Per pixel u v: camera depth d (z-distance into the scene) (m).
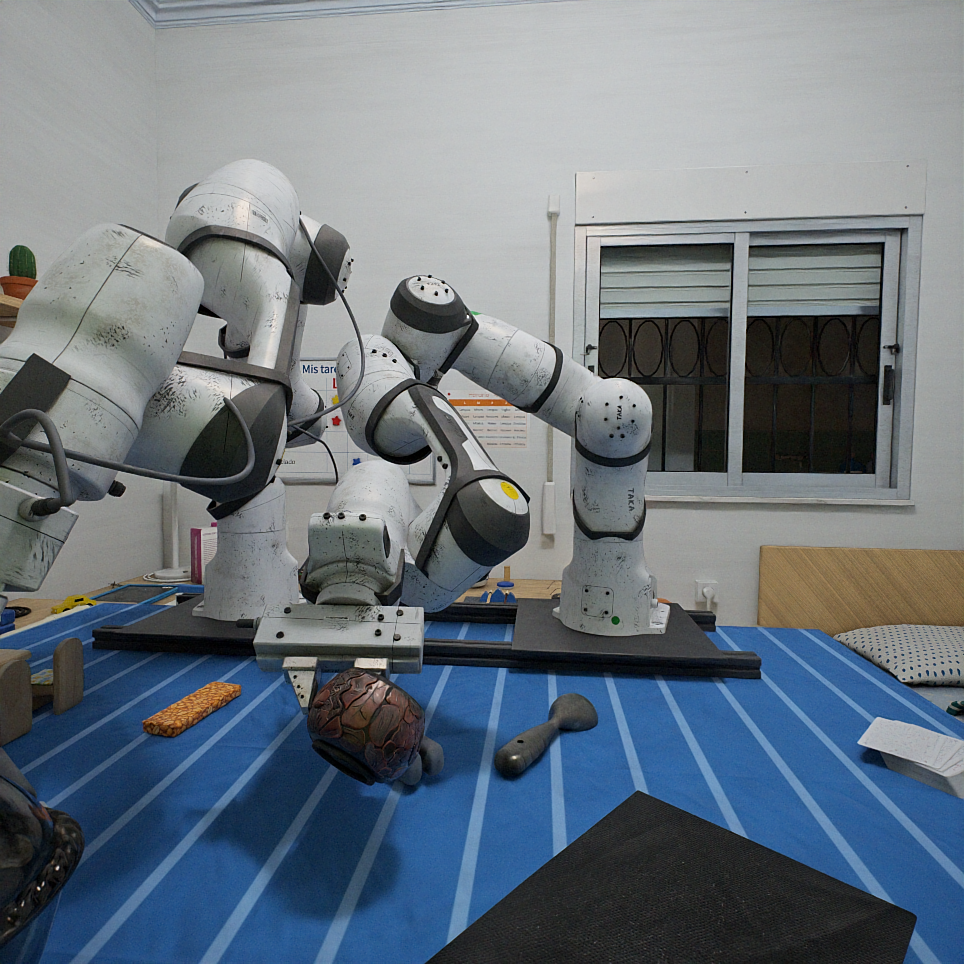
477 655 0.877
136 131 2.058
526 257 2.046
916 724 0.702
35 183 1.656
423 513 0.630
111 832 0.492
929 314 1.922
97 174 1.883
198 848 0.474
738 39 1.941
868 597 1.949
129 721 0.690
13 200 1.589
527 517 0.607
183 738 0.651
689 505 2.030
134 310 0.366
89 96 1.846
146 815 0.515
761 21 1.931
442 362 0.899
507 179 2.040
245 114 2.125
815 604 1.967
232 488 0.462
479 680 0.822
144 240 0.384
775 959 0.374
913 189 1.898
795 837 0.494
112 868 0.451
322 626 0.501
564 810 0.528
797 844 0.486
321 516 0.510
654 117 1.980
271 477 0.492
